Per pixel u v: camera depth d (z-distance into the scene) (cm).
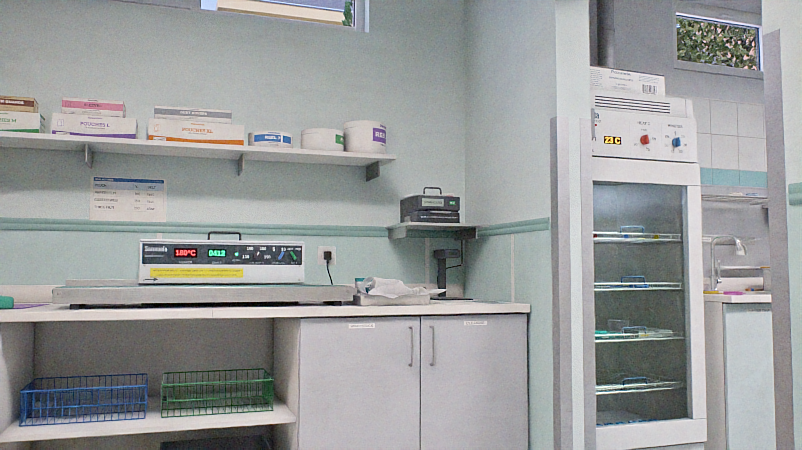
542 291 264.9
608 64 352.3
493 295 304.5
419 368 255.7
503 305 266.7
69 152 279.2
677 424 293.3
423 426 254.8
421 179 329.6
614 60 353.9
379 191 322.2
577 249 257.3
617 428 283.2
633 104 301.1
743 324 315.7
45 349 270.0
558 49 260.1
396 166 325.8
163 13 294.9
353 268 315.7
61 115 259.5
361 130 298.0
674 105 308.6
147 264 252.7
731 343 312.6
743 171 396.5
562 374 251.6
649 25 380.7
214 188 297.4
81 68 282.7
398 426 251.6
